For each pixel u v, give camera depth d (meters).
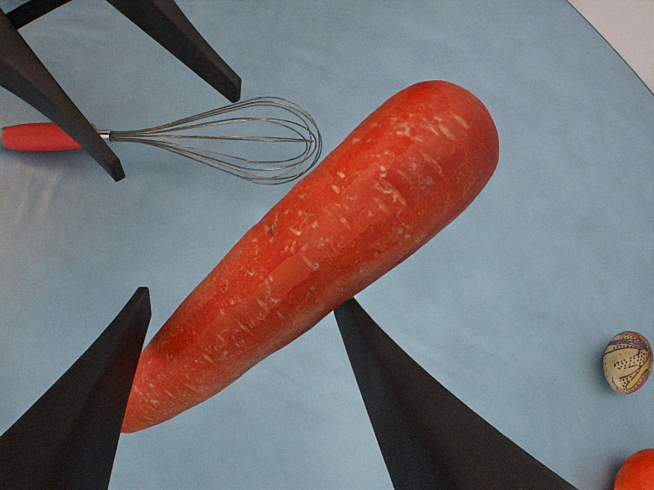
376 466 0.270
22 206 0.311
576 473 0.283
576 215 0.397
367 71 0.440
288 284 0.110
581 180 0.422
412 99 0.107
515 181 0.402
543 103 0.470
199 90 0.394
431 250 0.352
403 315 0.322
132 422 0.125
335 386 0.291
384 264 0.113
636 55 0.551
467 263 0.352
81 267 0.298
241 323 0.113
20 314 0.273
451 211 0.112
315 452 0.269
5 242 0.295
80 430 0.067
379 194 0.105
